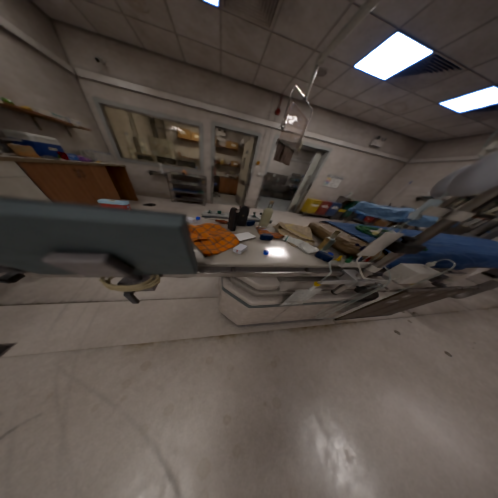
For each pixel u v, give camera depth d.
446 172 3.113
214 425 0.529
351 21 1.022
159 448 0.470
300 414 0.588
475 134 2.762
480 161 0.180
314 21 1.334
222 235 0.528
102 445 0.459
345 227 0.764
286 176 6.903
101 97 2.315
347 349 0.862
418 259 0.561
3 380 0.549
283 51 1.693
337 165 3.625
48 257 0.165
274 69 1.996
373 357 0.842
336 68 1.804
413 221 1.644
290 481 0.452
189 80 2.290
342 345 0.879
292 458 0.491
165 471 0.436
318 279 0.708
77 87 2.170
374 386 0.714
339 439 0.544
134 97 2.357
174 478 0.429
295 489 0.442
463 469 0.525
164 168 3.207
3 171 1.148
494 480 0.514
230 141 4.837
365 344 0.908
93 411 0.516
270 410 0.585
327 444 0.529
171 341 0.757
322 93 2.323
